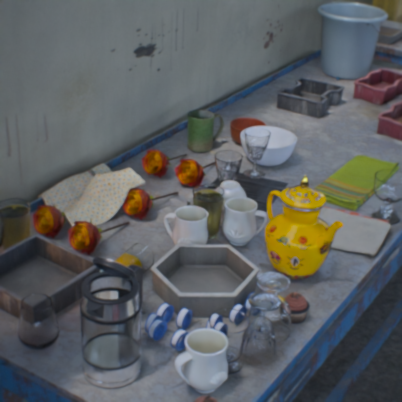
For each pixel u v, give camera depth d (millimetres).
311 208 1826
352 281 1934
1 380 2007
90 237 1953
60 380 1565
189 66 2763
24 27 2021
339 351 2965
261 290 1882
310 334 1694
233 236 2019
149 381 1576
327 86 3047
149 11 2467
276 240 1863
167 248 2033
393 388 2790
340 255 2040
